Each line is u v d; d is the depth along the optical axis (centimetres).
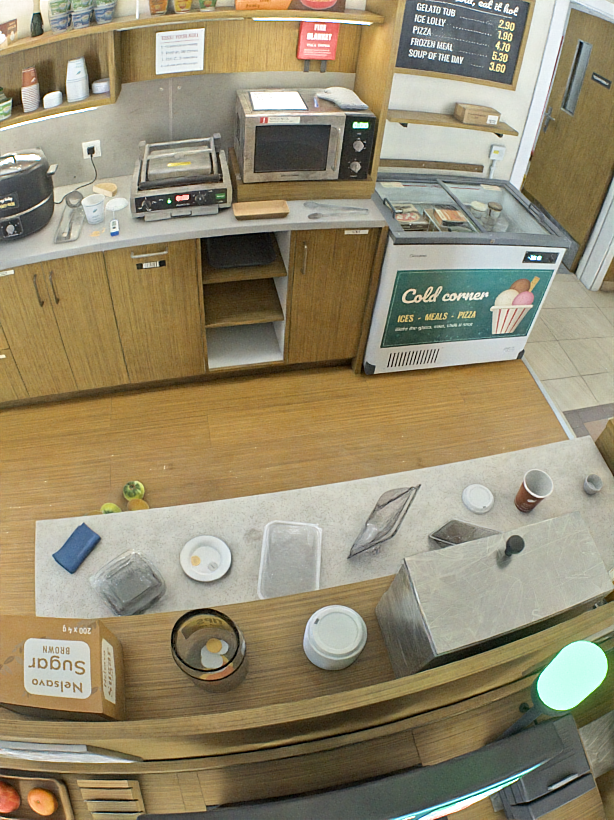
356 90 209.3
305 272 219.7
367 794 35.4
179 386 256.9
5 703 47.7
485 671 50.3
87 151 197.9
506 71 215.2
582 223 345.5
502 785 40.2
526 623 55.8
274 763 80.7
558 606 57.3
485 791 39.7
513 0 181.6
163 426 240.0
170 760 76.3
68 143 193.9
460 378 280.9
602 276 350.7
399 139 240.4
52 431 229.9
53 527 106.7
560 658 33.3
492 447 252.1
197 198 185.3
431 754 83.9
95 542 104.9
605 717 111.7
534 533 64.1
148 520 111.9
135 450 229.4
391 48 166.0
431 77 214.9
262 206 199.3
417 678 47.9
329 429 249.3
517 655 49.9
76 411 239.5
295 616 73.6
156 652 67.0
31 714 54.5
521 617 56.3
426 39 196.6
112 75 158.6
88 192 204.6
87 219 185.4
